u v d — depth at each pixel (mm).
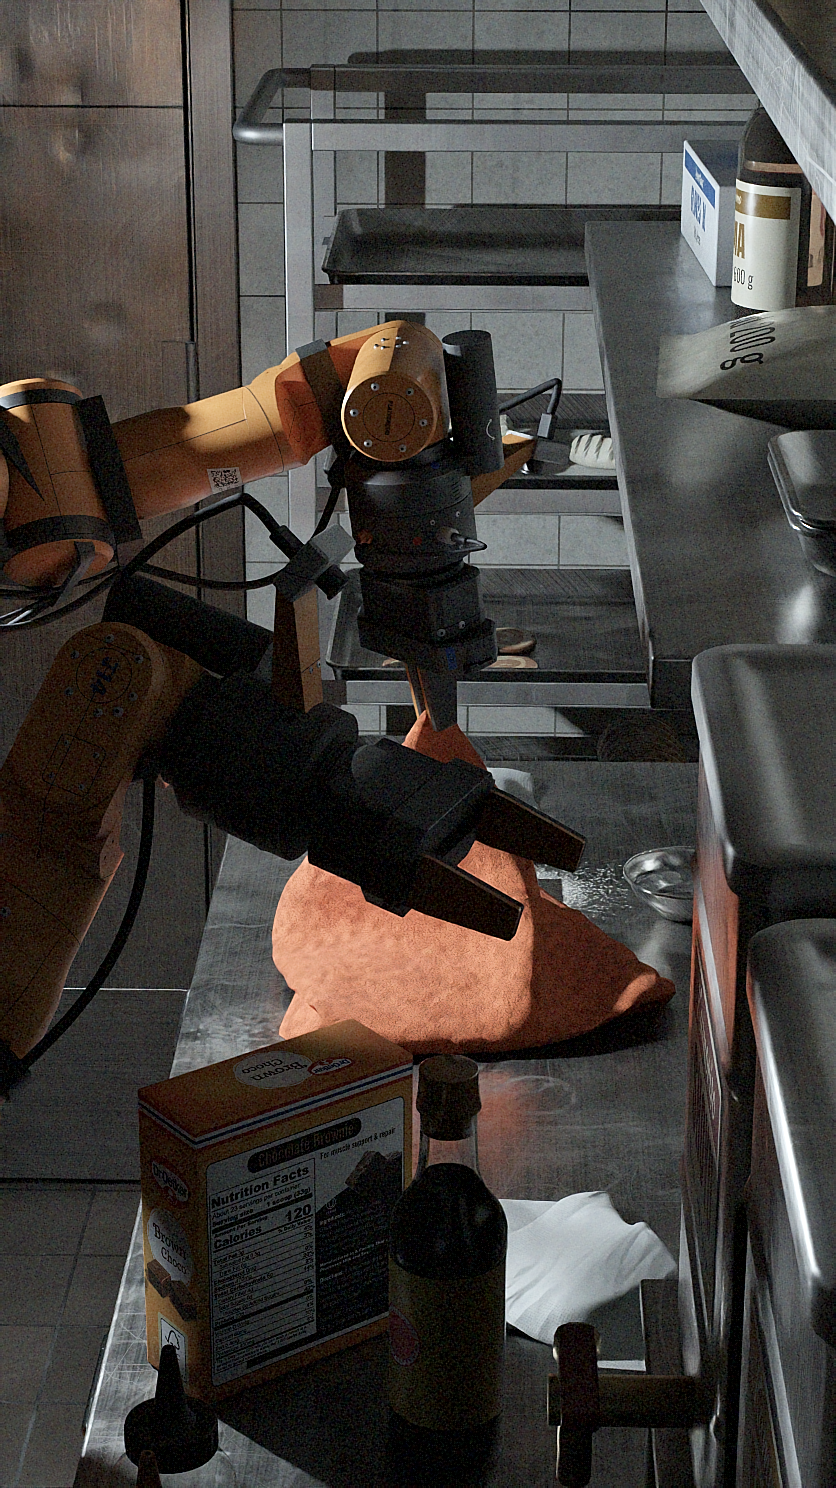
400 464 1947
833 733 1117
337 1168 1622
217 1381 1612
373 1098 1623
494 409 1949
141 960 3326
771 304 1856
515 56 2943
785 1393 838
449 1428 1539
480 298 2548
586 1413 1140
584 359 3055
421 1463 1550
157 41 2948
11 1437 2953
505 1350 1669
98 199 3008
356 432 1907
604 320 1998
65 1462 2912
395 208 2852
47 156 2993
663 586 1416
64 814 1513
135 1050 3367
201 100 2960
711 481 1600
